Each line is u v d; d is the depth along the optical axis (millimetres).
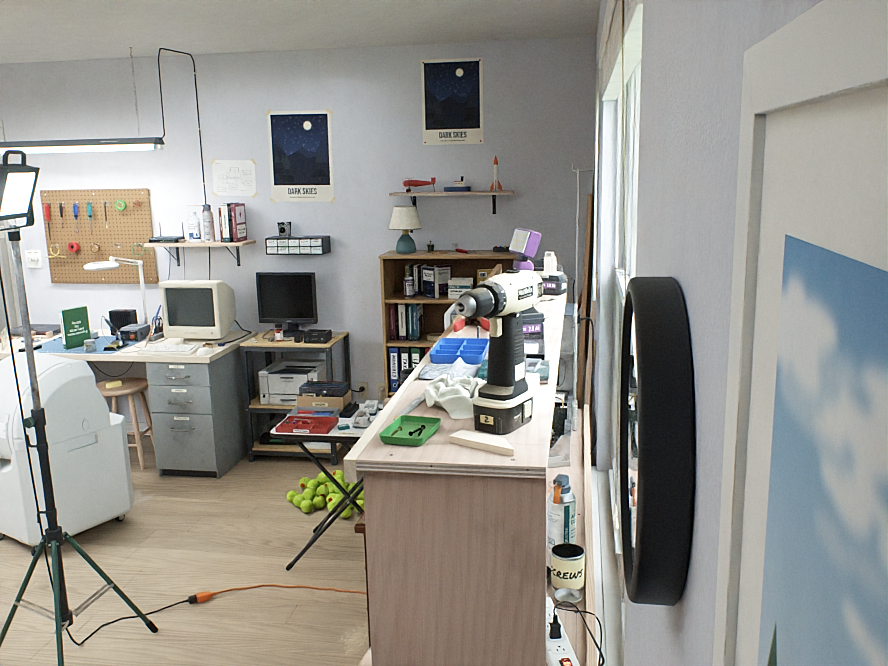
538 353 1751
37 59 4944
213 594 3379
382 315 4717
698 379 521
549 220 4741
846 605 175
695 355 536
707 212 494
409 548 1251
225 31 4075
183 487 4563
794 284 221
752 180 263
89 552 3814
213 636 3109
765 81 242
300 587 3455
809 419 205
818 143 201
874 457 160
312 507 4185
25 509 3674
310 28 4043
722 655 302
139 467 4883
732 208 413
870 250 164
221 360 4678
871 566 161
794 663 216
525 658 1258
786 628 225
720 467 437
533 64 4573
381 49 4693
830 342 188
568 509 1827
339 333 4994
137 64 4952
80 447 3810
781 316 234
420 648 1285
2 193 2443
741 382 277
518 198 4744
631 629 1106
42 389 3645
